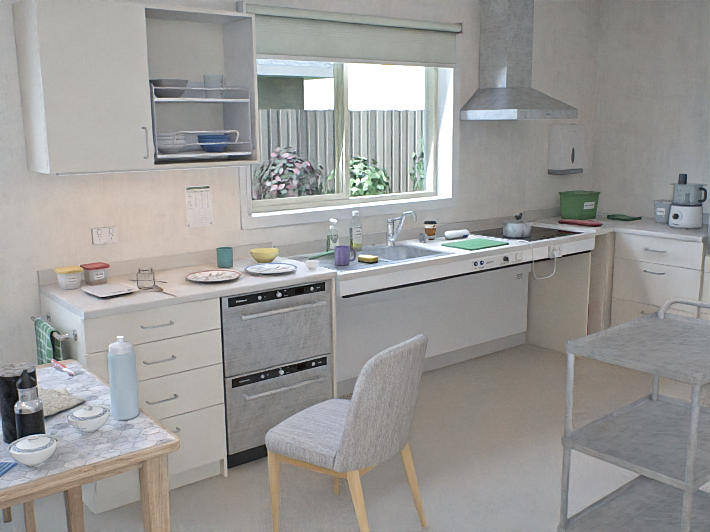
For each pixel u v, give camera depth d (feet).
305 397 12.061
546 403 14.173
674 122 17.221
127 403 7.132
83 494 10.620
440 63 15.241
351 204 14.933
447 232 15.319
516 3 15.378
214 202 12.695
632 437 8.673
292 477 11.328
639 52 17.685
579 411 13.767
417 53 14.864
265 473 11.466
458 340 16.470
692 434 7.346
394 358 8.522
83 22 9.917
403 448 9.753
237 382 11.223
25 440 6.246
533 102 15.302
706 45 16.419
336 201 14.771
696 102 16.755
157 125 11.813
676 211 16.061
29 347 11.168
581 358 16.819
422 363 9.158
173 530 9.887
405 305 15.328
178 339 10.475
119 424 7.086
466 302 16.448
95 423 6.769
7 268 10.815
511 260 14.526
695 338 8.701
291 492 10.868
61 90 9.872
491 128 16.609
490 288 16.871
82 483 6.382
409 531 9.801
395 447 9.117
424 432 12.913
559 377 15.595
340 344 14.420
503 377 15.632
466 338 16.621
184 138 11.468
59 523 10.092
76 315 9.783
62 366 8.639
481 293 16.709
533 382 15.314
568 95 18.096
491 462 11.752
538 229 16.621
